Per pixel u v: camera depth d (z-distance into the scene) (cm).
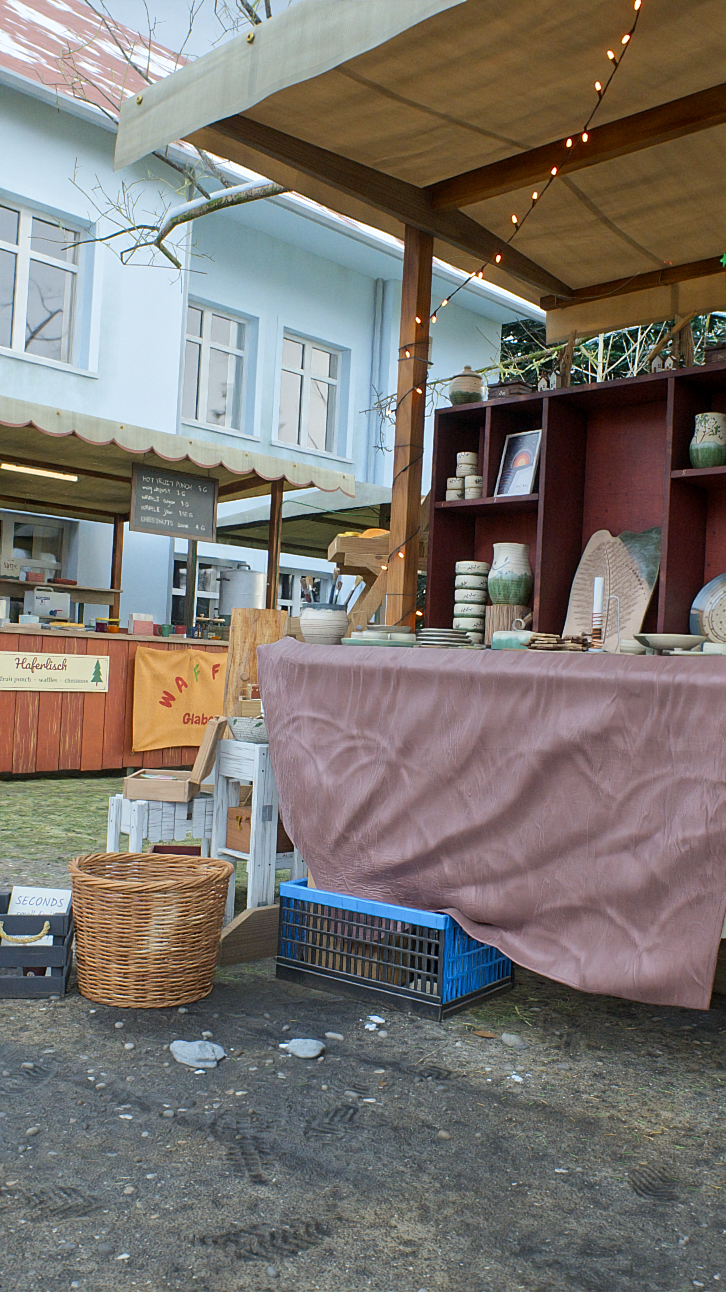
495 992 262.1
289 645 292.5
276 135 283.2
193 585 1015.8
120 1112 185.6
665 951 207.9
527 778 231.8
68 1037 220.5
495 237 350.8
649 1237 152.3
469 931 240.3
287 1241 146.7
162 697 697.2
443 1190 163.5
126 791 298.0
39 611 871.5
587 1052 226.9
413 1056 219.8
